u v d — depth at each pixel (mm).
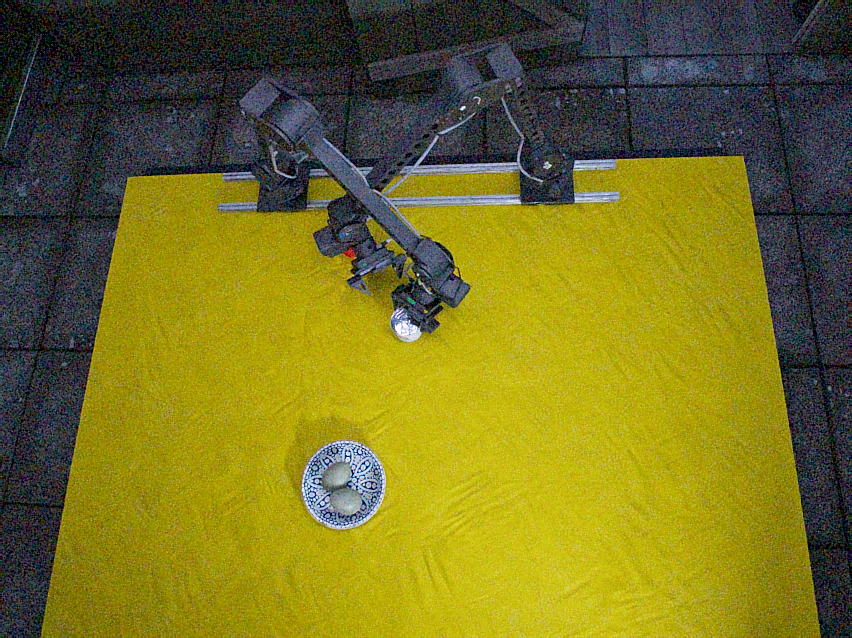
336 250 1319
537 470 1308
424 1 2041
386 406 1387
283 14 2333
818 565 1815
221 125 2563
